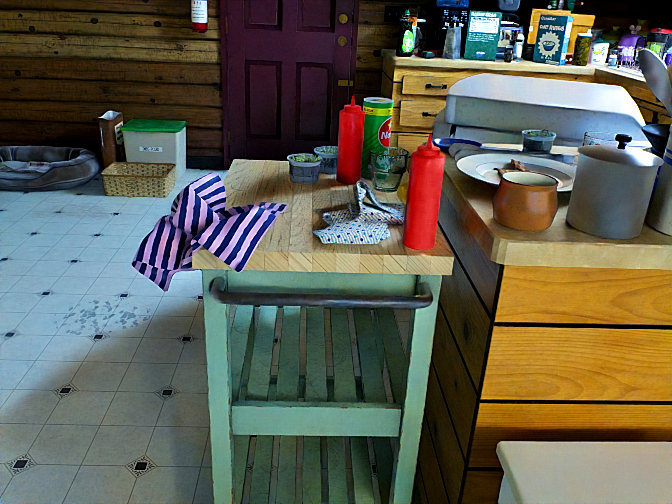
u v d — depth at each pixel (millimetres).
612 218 896
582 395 1008
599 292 927
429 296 958
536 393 1002
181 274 2761
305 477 1372
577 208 931
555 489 855
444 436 1242
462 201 1079
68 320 2337
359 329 1418
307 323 1433
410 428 1127
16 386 1940
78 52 4032
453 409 1176
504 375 984
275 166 1421
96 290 2577
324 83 4173
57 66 4063
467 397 1080
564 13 3825
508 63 3561
